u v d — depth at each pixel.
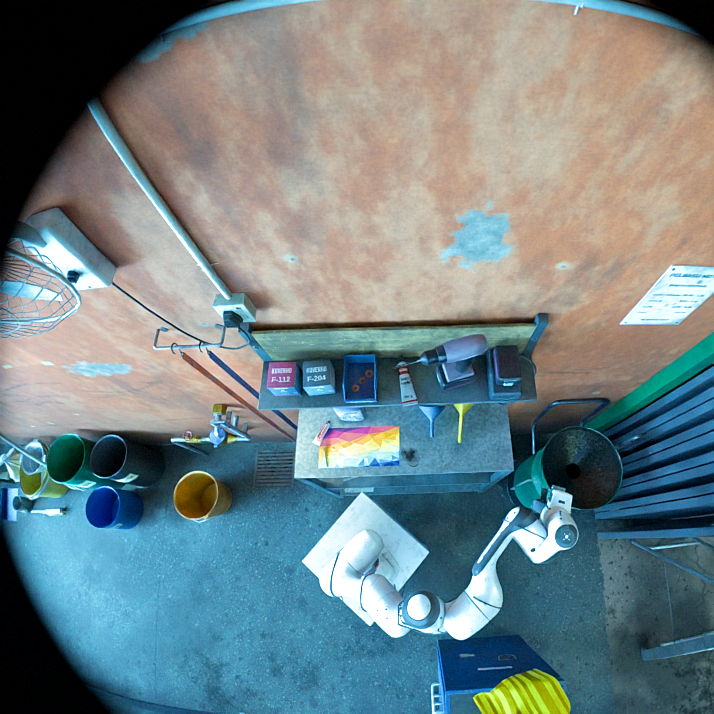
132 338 1.163
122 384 1.507
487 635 2.175
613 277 0.984
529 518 1.140
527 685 1.332
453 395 1.261
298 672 2.084
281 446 2.526
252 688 2.043
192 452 2.498
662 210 0.761
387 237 0.826
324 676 2.082
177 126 0.546
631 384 1.749
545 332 1.255
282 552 2.308
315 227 0.787
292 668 2.091
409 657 2.129
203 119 0.542
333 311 1.090
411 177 0.683
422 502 2.424
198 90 0.497
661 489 1.880
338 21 0.434
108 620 2.120
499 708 1.323
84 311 0.997
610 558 2.325
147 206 0.689
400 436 1.642
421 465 1.603
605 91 0.530
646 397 1.717
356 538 1.310
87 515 2.116
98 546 2.271
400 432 1.648
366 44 0.466
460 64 0.497
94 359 1.279
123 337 1.152
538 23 0.442
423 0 0.415
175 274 0.892
